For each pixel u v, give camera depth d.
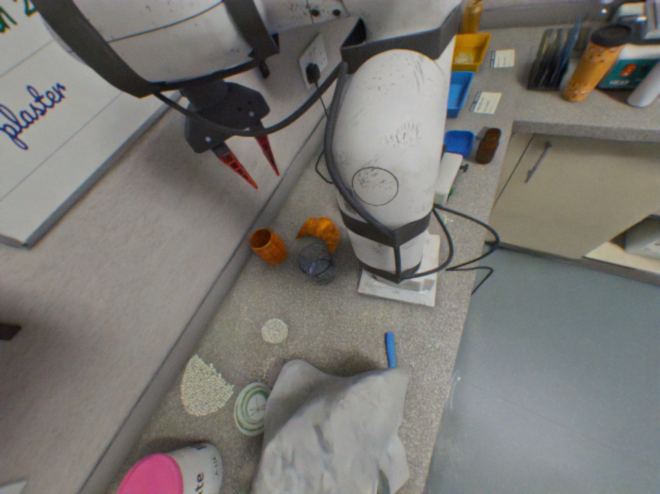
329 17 0.176
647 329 1.130
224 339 0.634
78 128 0.342
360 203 0.182
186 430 0.553
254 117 0.322
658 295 1.178
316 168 0.840
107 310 0.448
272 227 0.772
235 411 0.525
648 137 0.642
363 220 0.200
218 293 0.664
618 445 0.986
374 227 0.189
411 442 0.452
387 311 0.570
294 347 0.582
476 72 0.874
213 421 0.549
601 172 0.803
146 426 0.578
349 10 0.167
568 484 0.970
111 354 0.475
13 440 0.383
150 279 0.501
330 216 0.738
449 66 0.185
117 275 0.446
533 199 1.004
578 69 0.668
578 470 0.980
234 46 0.169
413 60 0.158
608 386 1.072
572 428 1.039
